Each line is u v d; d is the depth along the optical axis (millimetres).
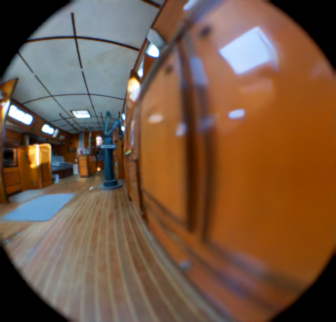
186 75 167
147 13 279
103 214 724
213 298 92
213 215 132
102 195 1193
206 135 131
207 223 134
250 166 87
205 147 135
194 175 175
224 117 110
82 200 934
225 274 97
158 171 298
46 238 235
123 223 639
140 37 534
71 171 2840
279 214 55
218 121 119
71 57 482
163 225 288
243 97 82
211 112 126
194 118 174
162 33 444
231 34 58
